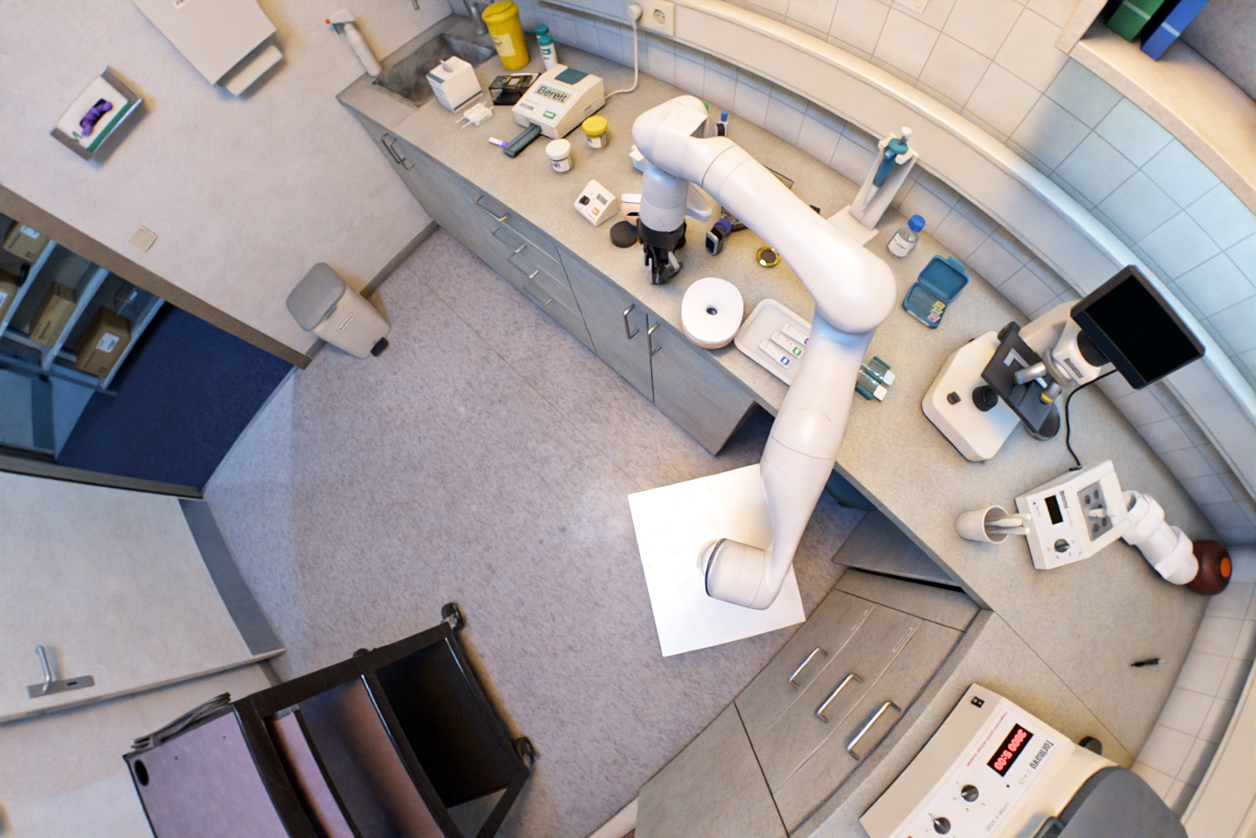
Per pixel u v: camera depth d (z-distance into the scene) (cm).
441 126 104.2
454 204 137.3
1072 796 32.2
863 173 80.7
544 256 112.0
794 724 91.2
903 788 51.4
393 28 115.8
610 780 136.0
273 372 198.6
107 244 87.1
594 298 110.1
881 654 84.6
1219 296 35.1
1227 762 28.0
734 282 81.0
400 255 199.4
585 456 168.1
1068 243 50.9
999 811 37.8
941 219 74.0
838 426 46.3
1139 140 33.5
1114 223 44.6
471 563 162.4
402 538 167.9
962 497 66.1
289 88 105.3
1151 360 31.8
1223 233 30.1
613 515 161.4
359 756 86.1
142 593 113.5
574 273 105.3
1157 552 51.6
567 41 107.2
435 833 79.6
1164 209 36.2
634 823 121.0
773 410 75.5
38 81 45.9
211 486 186.9
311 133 123.3
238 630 144.0
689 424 143.3
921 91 56.2
